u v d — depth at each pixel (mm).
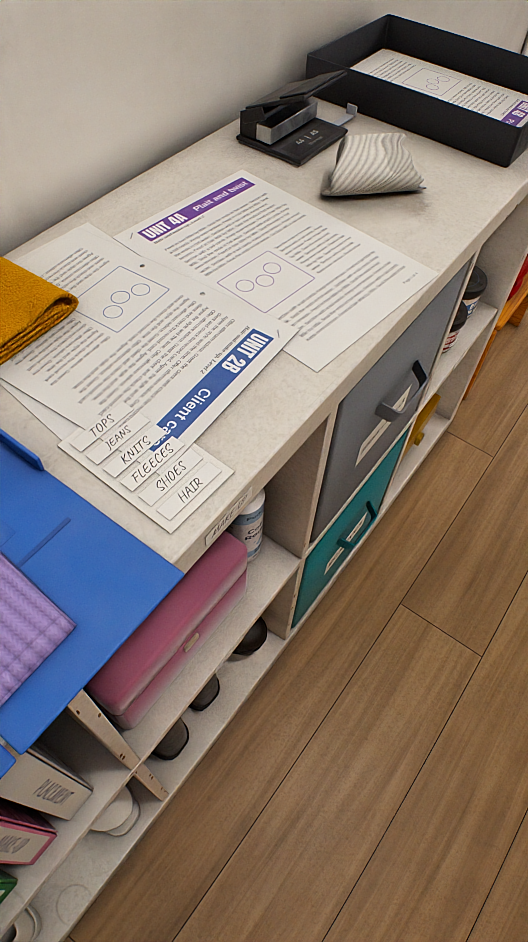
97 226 674
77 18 575
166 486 474
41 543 440
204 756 1056
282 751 1071
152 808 976
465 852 986
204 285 615
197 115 788
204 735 1046
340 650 1181
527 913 936
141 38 650
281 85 899
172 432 504
